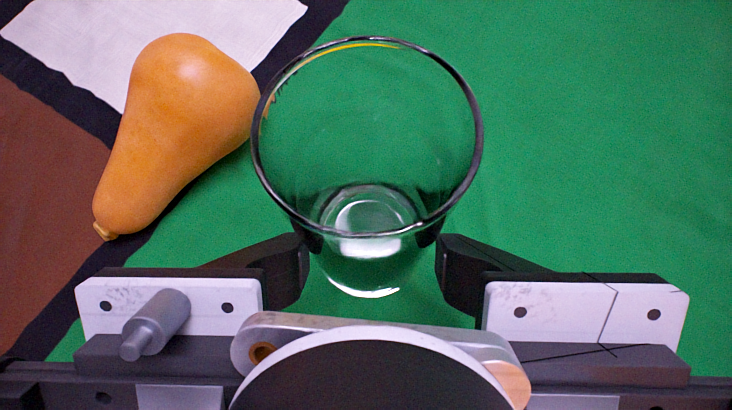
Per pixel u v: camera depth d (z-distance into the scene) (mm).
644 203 232
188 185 248
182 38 208
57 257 237
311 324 77
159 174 214
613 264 220
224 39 286
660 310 90
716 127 247
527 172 242
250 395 63
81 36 293
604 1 283
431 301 219
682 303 89
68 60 286
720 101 252
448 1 289
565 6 282
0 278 234
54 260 236
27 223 245
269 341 76
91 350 92
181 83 196
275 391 59
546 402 84
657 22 275
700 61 256
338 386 55
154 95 198
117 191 212
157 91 197
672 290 90
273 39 284
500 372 71
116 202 213
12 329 224
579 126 251
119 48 287
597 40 272
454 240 156
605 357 88
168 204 244
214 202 243
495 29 279
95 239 240
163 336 83
